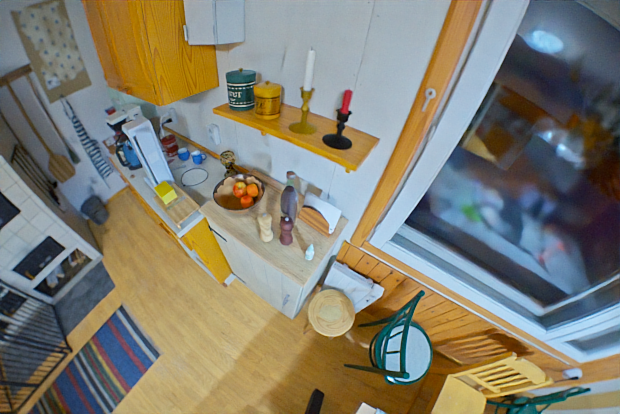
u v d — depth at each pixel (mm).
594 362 411
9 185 574
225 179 878
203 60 679
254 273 1051
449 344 1134
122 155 1189
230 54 678
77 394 699
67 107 1080
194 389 1017
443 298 884
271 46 578
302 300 1126
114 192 1959
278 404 1048
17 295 742
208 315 1391
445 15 294
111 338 1072
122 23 427
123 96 1053
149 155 804
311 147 528
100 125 1468
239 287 1583
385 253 932
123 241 1652
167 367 1070
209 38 514
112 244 1603
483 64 306
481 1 226
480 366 711
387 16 363
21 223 704
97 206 1599
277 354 1282
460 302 826
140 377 962
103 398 766
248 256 893
